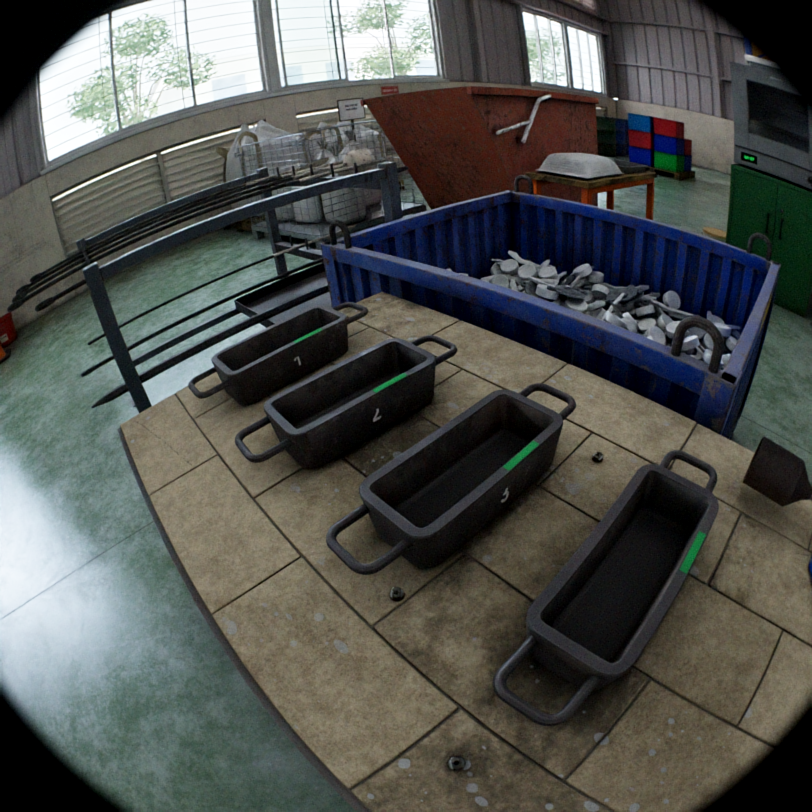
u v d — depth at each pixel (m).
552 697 0.305
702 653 0.300
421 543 0.392
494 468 0.511
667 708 0.269
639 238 1.219
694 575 0.370
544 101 2.323
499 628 0.369
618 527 0.391
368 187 1.298
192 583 0.431
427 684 0.332
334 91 4.561
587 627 0.340
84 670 0.790
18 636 0.825
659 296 1.240
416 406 0.626
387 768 0.269
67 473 1.443
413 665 0.350
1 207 2.576
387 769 0.268
